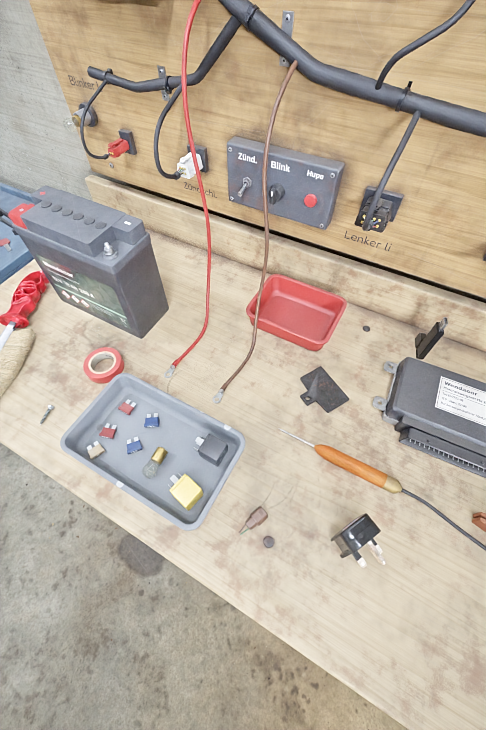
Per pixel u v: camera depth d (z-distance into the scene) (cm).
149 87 43.4
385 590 34.5
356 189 41.5
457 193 36.5
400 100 31.6
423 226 40.8
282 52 33.5
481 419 40.7
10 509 122.6
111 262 41.0
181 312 56.0
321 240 49.3
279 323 53.9
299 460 42.0
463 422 40.6
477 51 28.3
